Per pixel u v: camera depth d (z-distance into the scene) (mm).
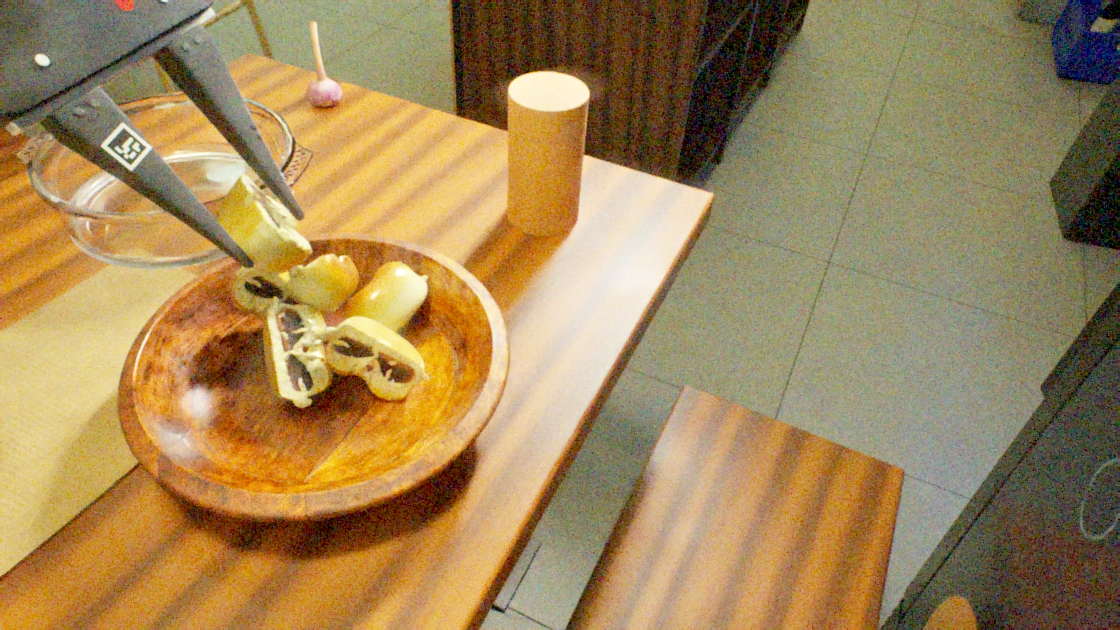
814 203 2226
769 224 2141
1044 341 1849
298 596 528
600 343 719
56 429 615
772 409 1651
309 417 621
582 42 1692
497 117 1917
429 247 810
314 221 832
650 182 921
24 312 712
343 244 714
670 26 1584
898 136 2530
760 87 2736
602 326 735
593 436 1573
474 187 895
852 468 991
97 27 419
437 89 2614
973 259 2069
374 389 627
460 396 623
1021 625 660
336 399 636
